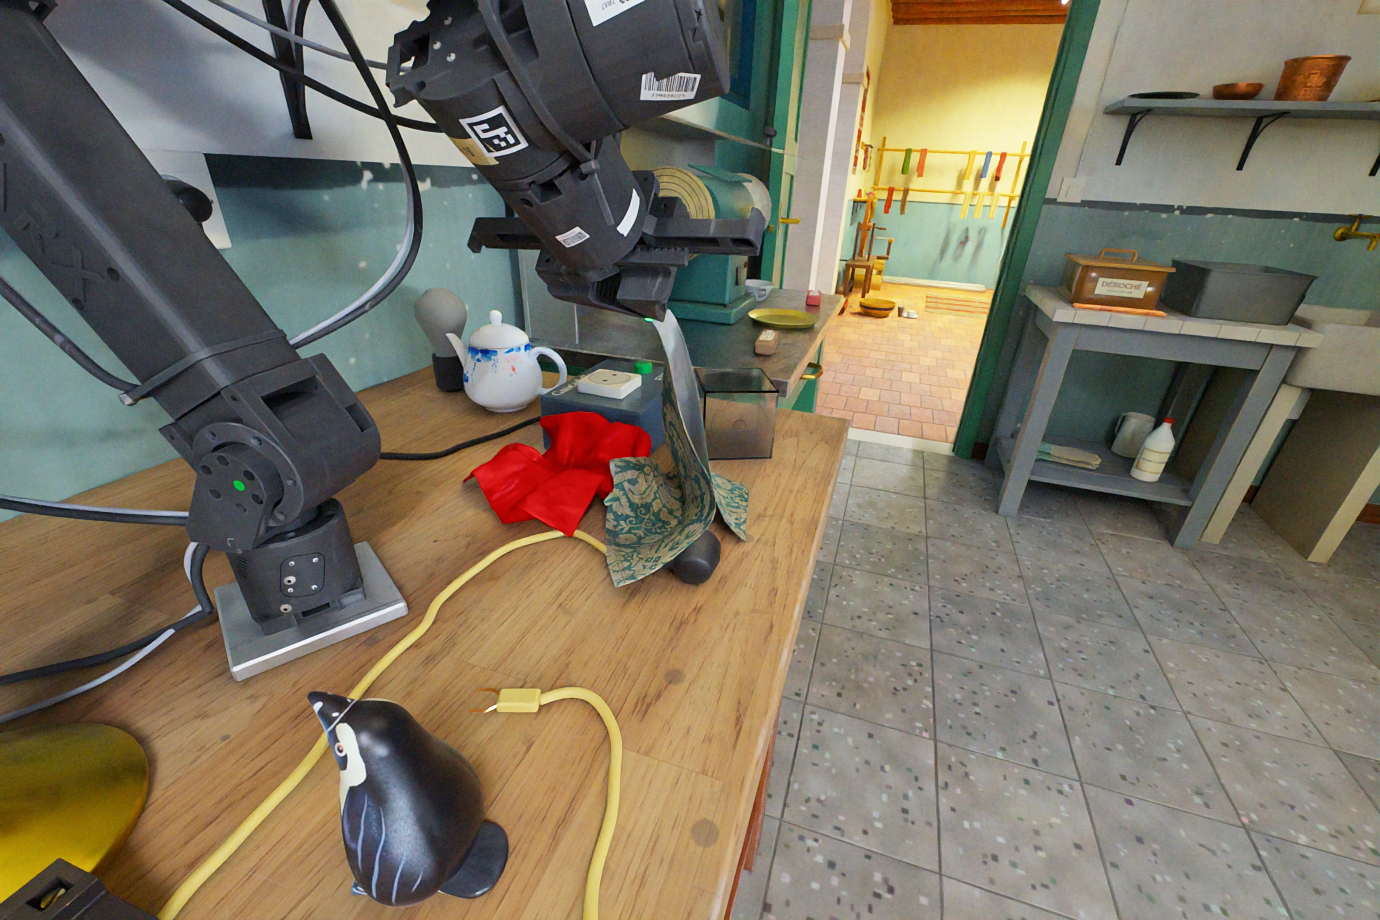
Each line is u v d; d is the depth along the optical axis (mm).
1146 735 1354
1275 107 1761
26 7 256
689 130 1207
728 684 334
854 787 1200
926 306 6188
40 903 204
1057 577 1899
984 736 1329
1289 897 1050
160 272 267
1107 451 2391
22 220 251
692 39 187
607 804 262
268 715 300
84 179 252
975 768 1253
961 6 5882
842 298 1504
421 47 219
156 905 222
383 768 201
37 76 250
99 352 480
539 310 968
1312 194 1978
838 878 1041
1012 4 5757
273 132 578
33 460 454
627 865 244
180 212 285
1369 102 1697
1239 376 2094
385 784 202
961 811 1165
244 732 290
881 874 1051
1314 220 2004
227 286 294
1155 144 2048
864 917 987
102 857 231
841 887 1028
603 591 402
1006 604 1761
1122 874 1072
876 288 6992
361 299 360
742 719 312
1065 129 2106
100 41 447
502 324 664
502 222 325
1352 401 1995
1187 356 1843
